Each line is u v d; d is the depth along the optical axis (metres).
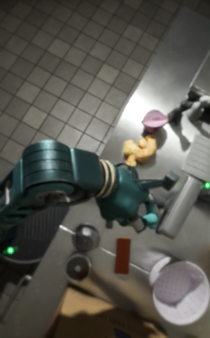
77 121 1.586
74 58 1.673
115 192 0.314
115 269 0.573
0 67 1.604
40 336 0.543
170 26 1.809
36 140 1.534
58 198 0.261
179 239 0.618
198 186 0.475
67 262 0.542
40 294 0.560
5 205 0.293
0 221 0.336
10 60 1.621
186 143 0.671
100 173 0.284
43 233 1.196
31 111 1.567
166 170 0.650
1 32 1.655
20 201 0.265
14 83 1.592
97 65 1.680
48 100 1.594
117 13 1.782
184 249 0.614
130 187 0.319
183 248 0.615
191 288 0.585
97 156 0.295
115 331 0.446
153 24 1.796
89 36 1.719
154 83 0.697
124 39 1.744
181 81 0.707
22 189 0.240
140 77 1.697
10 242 1.173
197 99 0.674
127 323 0.504
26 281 1.371
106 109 1.624
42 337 0.543
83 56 1.683
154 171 0.646
